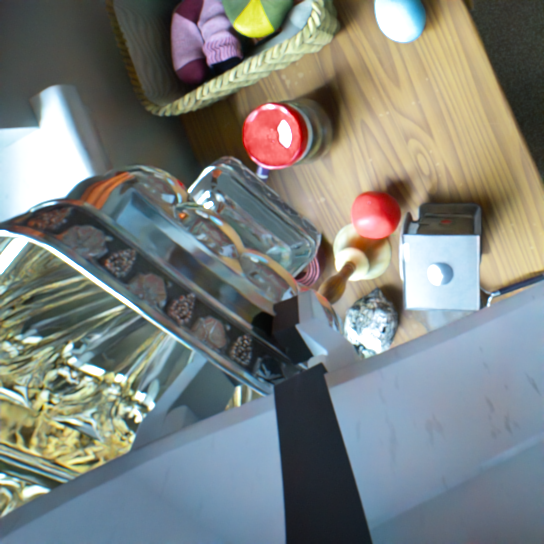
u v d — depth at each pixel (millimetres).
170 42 539
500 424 77
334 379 95
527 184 537
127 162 478
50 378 165
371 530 66
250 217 222
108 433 166
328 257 567
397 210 509
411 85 541
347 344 113
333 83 549
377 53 541
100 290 186
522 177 537
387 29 490
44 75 410
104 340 183
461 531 64
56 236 98
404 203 552
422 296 412
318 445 76
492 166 539
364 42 542
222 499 73
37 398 158
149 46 500
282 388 94
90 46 484
